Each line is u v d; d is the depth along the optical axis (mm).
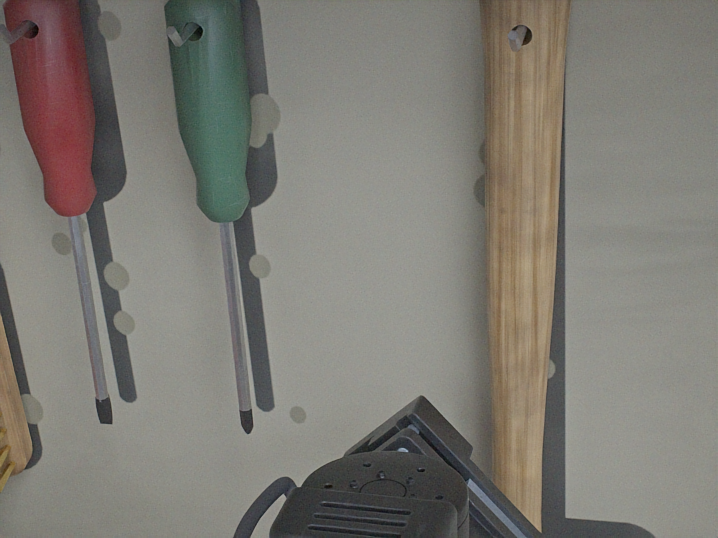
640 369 675
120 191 682
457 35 611
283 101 642
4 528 806
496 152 602
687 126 611
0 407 741
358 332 695
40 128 634
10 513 799
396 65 623
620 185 631
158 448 756
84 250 674
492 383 660
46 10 613
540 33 574
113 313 718
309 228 672
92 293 686
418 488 520
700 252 639
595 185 633
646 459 699
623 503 715
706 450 690
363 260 675
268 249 682
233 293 666
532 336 639
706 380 671
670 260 644
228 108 617
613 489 712
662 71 601
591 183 633
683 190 626
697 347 663
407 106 632
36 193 692
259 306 699
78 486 780
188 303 706
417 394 707
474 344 686
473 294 672
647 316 660
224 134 622
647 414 686
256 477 752
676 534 718
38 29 626
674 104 608
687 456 694
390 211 659
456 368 695
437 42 614
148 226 689
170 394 736
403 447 599
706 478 698
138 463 763
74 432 761
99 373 701
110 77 653
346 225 667
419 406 618
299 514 492
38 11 612
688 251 640
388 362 701
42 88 625
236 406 732
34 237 705
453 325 683
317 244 675
